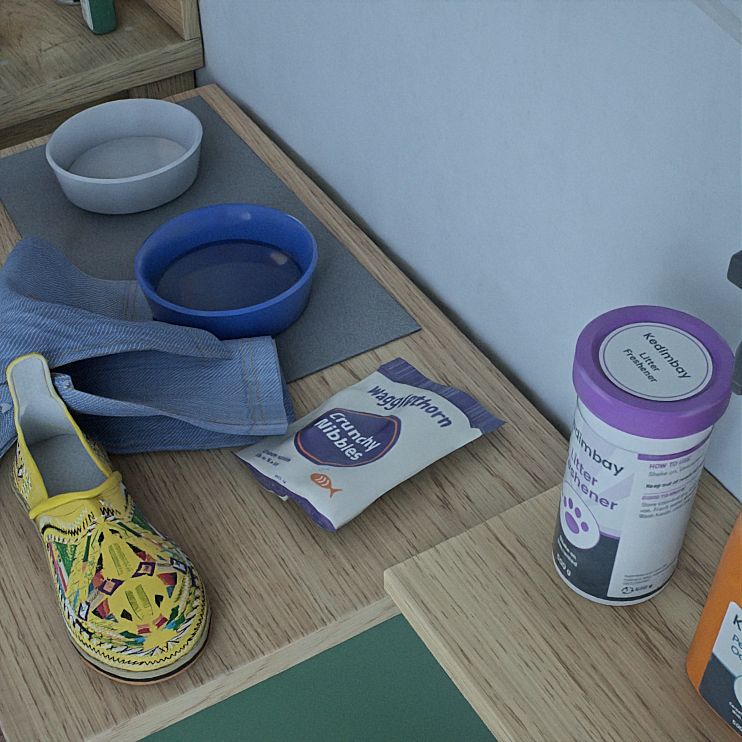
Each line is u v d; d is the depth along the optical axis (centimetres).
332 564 69.4
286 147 106.2
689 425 49.6
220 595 67.8
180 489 73.8
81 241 92.5
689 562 61.7
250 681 65.6
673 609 59.5
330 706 74.9
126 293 87.2
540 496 65.3
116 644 61.7
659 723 54.6
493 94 72.1
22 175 99.8
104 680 63.5
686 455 51.8
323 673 71.8
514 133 71.7
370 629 71.4
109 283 88.1
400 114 84.1
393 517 72.0
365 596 67.7
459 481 74.1
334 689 73.8
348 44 87.2
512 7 66.6
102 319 72.9
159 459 75.7
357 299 86.8
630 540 55.5
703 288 61.0
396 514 72.2
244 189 97.5
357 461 72.0
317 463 71.4
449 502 72.9
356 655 72.5
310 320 85.1
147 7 119.9
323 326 84.6
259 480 73.2
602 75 61.7
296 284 81.6
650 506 53.8
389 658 75.0
